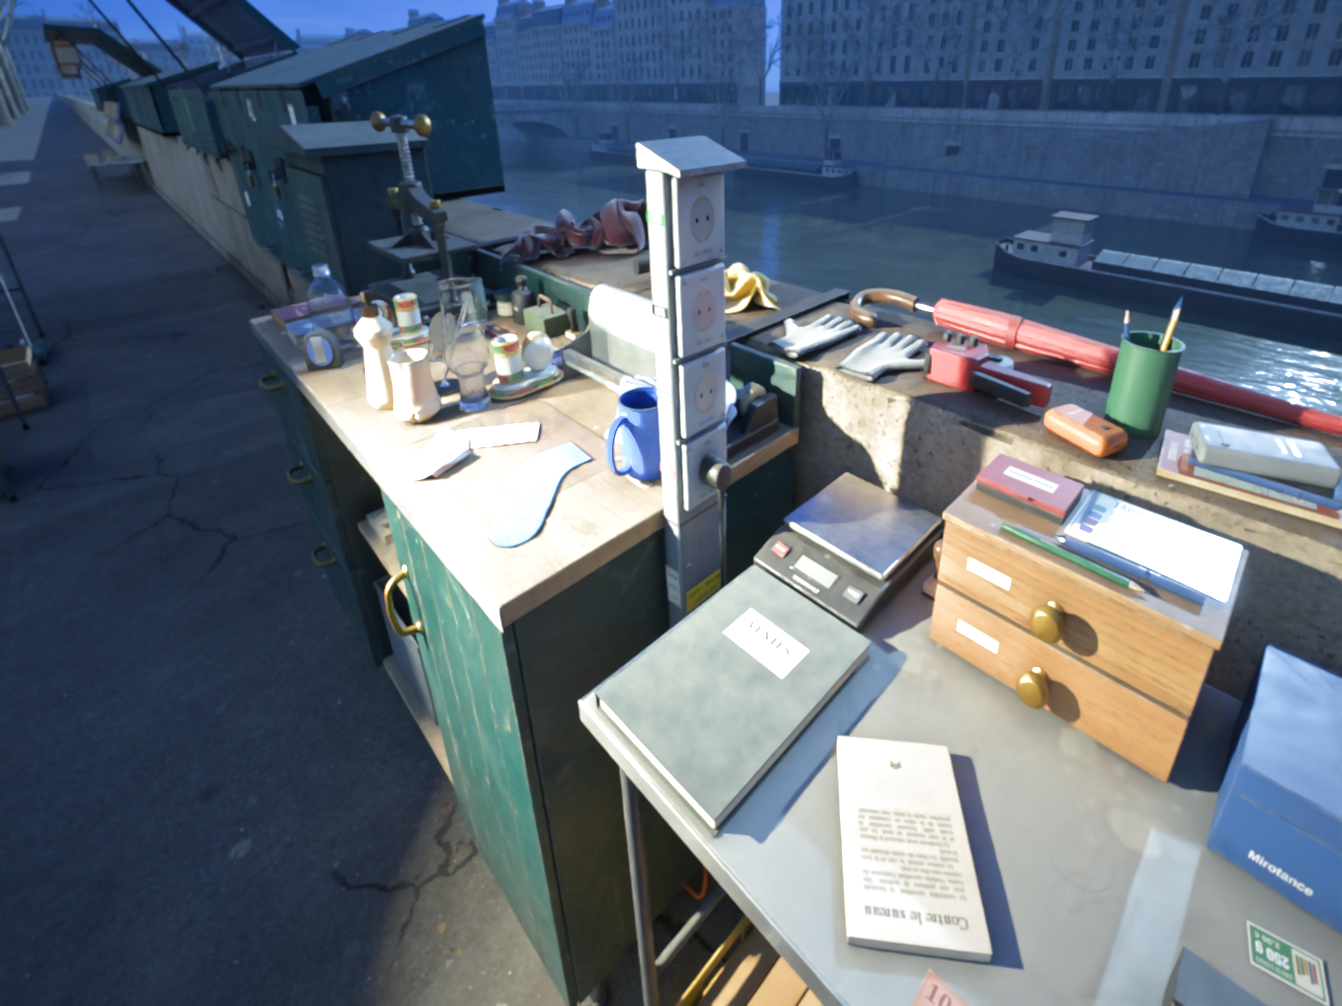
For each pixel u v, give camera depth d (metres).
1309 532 0.686
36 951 1.272
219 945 1.279
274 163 2.775
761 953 1.046
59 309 5.027
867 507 0.944
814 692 0.697
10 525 2.527
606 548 0.853
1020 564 0.669
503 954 1.263
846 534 0.889
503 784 0.983
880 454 1.055
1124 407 0.867
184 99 4.916
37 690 1.828
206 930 1.302
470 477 0.995
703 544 0.949
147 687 1.834
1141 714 0.619
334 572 1.823
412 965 1.248
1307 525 0.697
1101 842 0.580
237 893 1.362
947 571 0.739
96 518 2.562
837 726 0.688
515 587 0.777
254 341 4.330
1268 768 0.528
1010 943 0.514
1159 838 0.583
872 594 0.812
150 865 1.412
